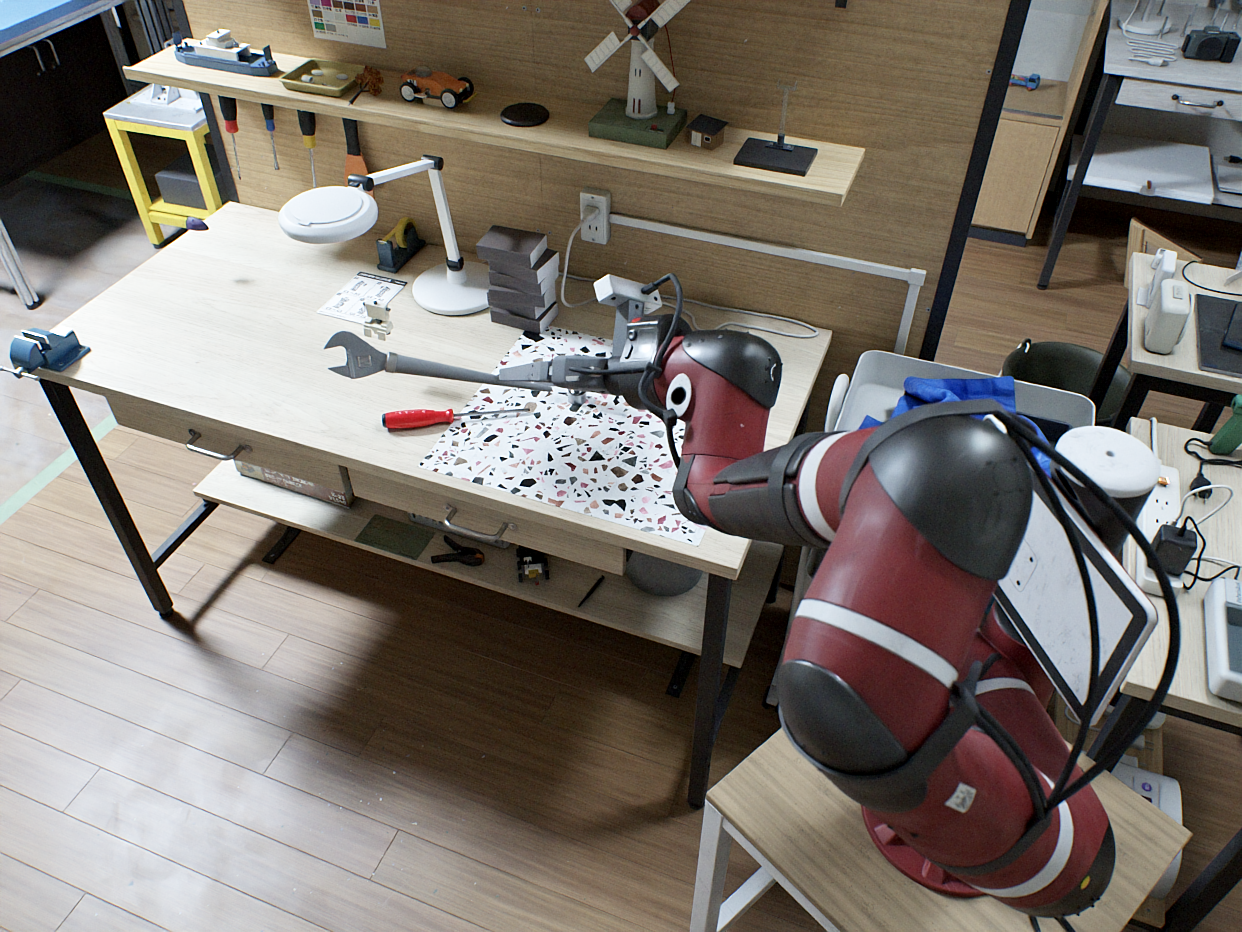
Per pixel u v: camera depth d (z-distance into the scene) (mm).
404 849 1799
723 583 1406
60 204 3570
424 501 1540
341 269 1905
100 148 3902
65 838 1816
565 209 1803
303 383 1645
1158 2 3008
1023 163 3142
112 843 1809
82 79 3825
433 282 1834
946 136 1468
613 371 1055
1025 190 3194
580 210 1765
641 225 1752
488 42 1646
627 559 1476
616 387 1128
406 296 1836
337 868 1774
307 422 1572
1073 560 849
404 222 1901
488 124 1590
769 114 1547
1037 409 1640
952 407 637
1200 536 1262
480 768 1918
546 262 1676
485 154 1791
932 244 1584
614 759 1932
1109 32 2824
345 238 1373
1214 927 1695
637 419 1575
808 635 597
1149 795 1596
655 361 1054
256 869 1773
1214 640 1216
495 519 1502
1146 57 2685
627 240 1796
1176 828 1221
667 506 1432
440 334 1747
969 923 1137
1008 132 3099
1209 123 3186
